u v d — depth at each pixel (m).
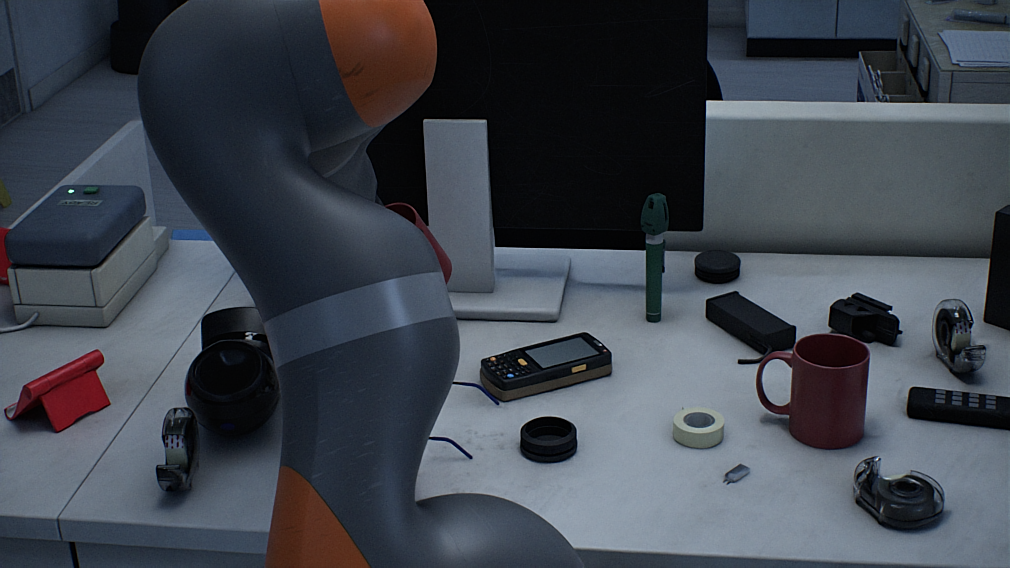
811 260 1.964
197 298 1.930
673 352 1.734
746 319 1.747
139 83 1.028
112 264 1.866
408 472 0.972
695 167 1.770
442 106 1.778
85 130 6.037
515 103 1.761
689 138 1.751
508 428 1.586
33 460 1.561
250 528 1.428
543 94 1.750
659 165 1.775
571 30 1.704
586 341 1.710
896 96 3.544
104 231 1.841
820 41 6.558
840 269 1.933
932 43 3.455
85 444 1.589
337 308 0.978
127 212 1.912
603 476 1.489
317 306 0.981
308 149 1.049
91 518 1.453
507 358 1.678
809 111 1.903
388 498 0.958
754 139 1.921
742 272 1.937
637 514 1.423
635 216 1.816
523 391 1.642
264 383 1.552
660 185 1.789
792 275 1.922
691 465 1.502
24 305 1.863
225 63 0.996
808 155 1.922
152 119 1.015
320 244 0.986
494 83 1.752
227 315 1.640
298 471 0.977
